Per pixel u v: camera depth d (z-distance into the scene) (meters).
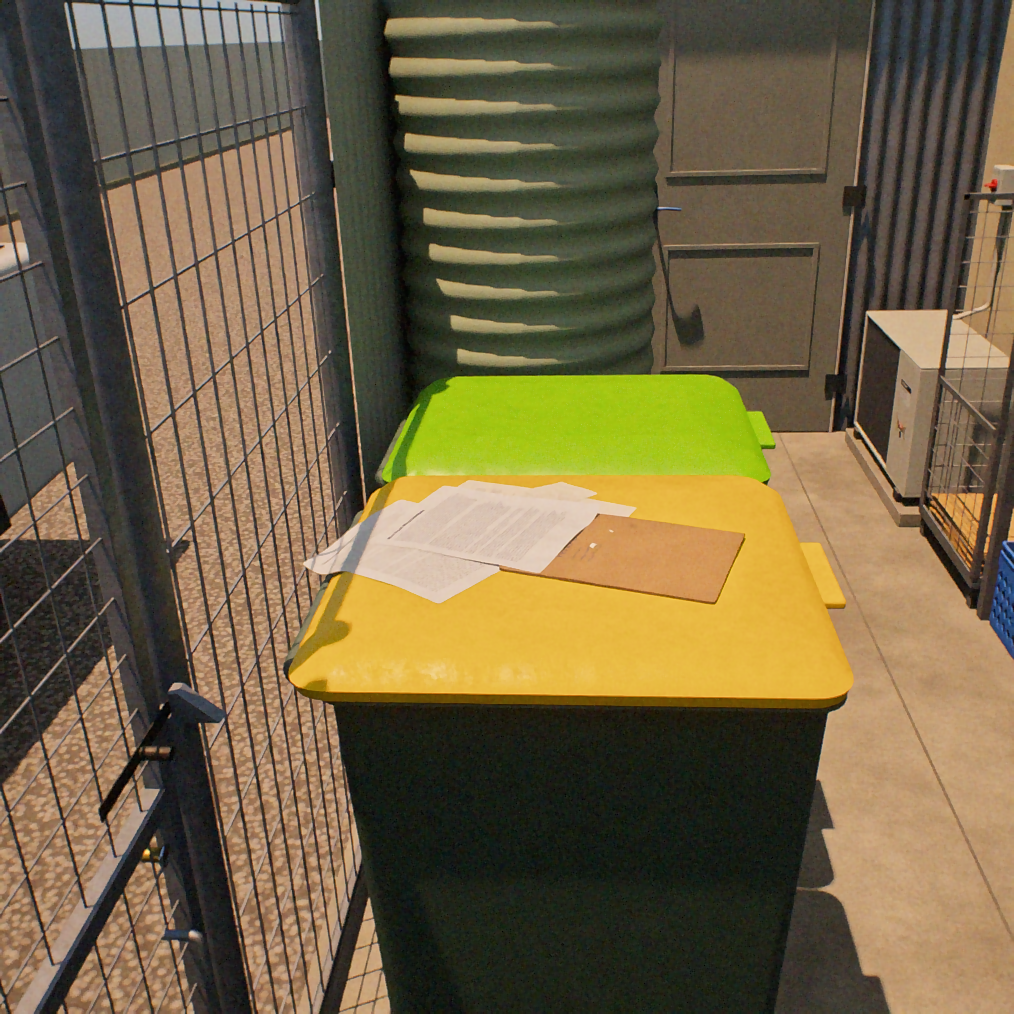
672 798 1.310
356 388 2.107
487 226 2.216
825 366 4.643
